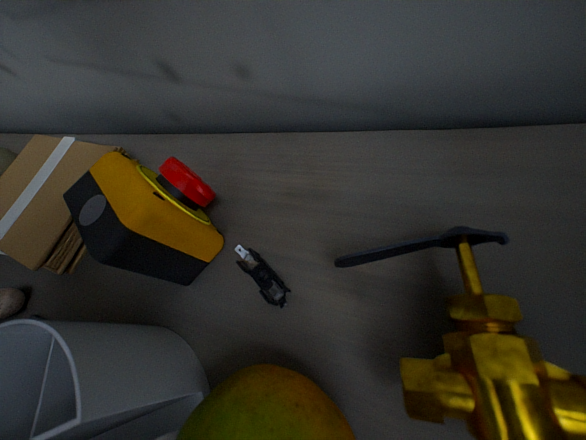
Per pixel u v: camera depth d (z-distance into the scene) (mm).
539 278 127
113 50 214
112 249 140
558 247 129
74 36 214
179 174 170
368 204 173
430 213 156
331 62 166
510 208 143
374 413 129
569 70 137
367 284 153
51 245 237
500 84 151
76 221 154
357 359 140
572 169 140
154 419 162
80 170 269
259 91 207
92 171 170
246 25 160
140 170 165
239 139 244
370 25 141
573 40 126
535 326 121
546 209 137
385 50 150
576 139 145
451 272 141
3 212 289
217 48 182
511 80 147
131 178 155
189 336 182
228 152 243
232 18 159
